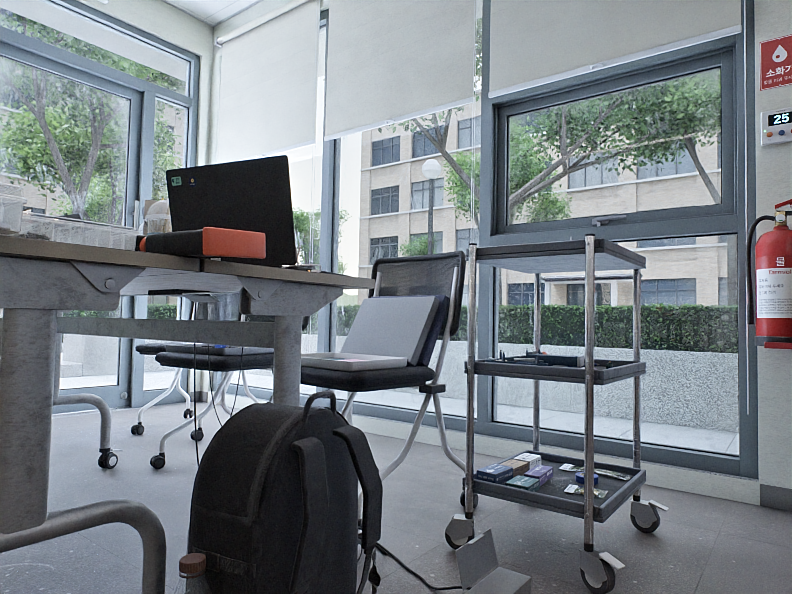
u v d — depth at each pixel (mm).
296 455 897
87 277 833
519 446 2385
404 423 2773
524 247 1388
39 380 788
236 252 936
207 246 890
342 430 986
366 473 976
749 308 1792
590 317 1257
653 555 1424
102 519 855
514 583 1081
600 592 1198
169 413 3367
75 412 3338
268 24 3591
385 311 1878
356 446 977
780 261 1703
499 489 1399
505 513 1717
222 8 3766
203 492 884
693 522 1671
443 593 1203
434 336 1740
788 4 1863
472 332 1447
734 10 1944
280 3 3546
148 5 3610
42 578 1234
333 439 995
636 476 1508
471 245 1459
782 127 1842
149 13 3615
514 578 1103
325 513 877
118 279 871
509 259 1439
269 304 1125
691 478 1974
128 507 889
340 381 1478
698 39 2003
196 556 826
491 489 1412
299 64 3376
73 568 1285
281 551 863
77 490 1856
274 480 850
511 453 2407
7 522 755
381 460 2337
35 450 783
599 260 1421
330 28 3223
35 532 780
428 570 1312
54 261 802
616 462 2135
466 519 1422
